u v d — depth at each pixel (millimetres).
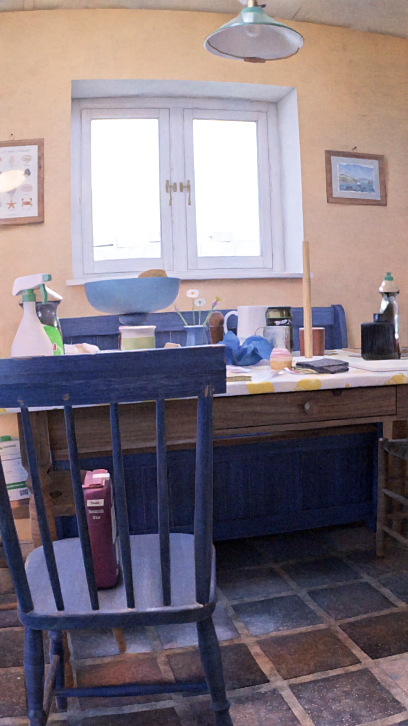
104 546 1125
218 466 2462
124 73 2463
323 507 2615
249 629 1898
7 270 2492
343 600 2063
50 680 1295
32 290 1414
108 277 2591
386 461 2316
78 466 961
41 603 1079
